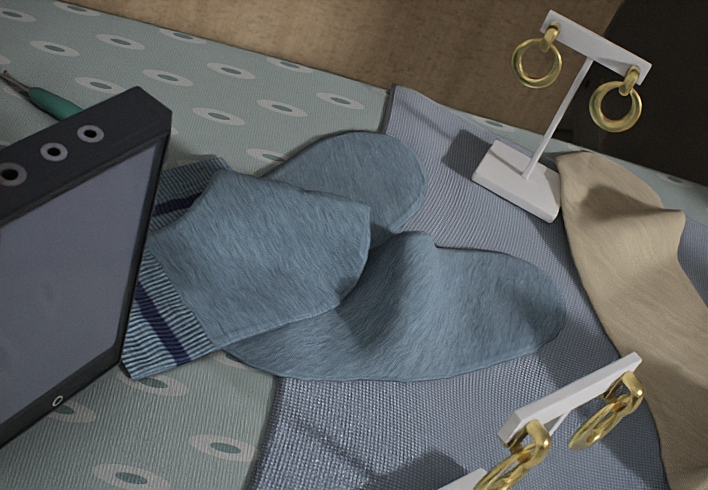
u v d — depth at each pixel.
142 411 0.333
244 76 0.499
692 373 0.432
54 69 0.456
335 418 0.357
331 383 0.369
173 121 0.454
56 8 0.493
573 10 0.645
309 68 0.524
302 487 0.330
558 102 0.700
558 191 0.497
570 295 0.451
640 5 1.955
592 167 0.535
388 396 0.373
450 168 0.494
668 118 1.581
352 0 0.650
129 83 0.465
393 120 0.509
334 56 0.683
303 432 0.348
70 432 0.318
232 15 0.662
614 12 0.644
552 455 0.376
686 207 0.543
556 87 0.691
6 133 0.413
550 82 0.452
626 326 0.444
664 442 0.396
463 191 0.483
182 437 0.331
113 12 0.663
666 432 0.400
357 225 0.390
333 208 0.391
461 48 0.673
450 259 0.436
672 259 0.494
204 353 0.358
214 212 0.399
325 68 0.690
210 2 0.656
